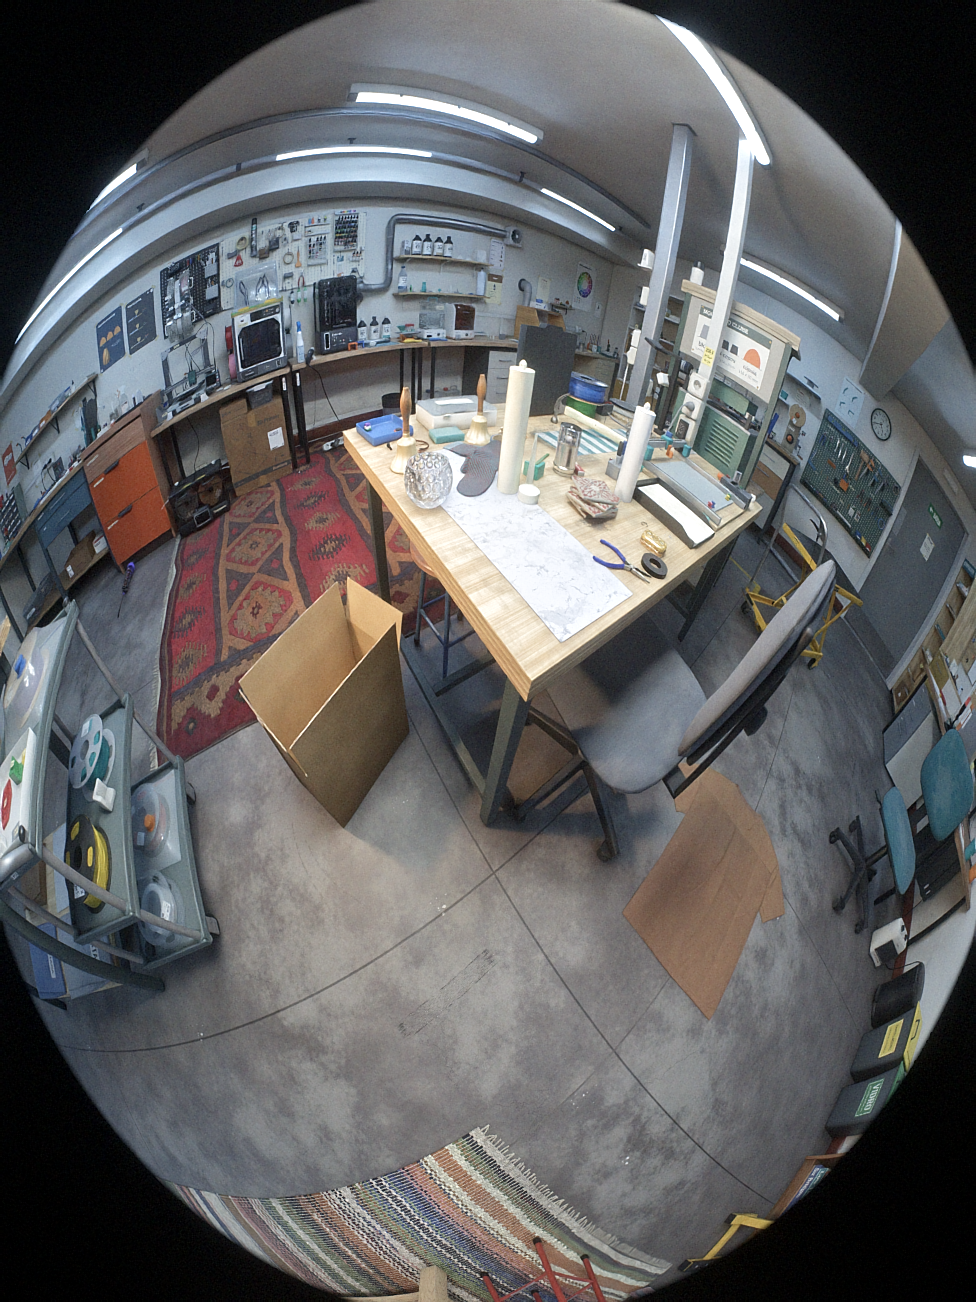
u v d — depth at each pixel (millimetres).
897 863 472
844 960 592
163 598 1380
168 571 1518
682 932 840
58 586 933
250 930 698
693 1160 301
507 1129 487
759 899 874
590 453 933
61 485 685
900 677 1630
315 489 2114
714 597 1953
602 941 840
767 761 1254
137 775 824
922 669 1253
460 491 667
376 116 624
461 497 660
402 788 1067
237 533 1768
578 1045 650
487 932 843
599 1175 356
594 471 850
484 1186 350
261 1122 324
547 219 2063
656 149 669
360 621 960
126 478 1173
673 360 1260
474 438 842
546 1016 706
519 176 1533
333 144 798
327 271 1794
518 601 500
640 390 1416
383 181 1249
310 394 2425
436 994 721
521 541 591
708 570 1580
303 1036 562
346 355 2011
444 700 1283
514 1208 291
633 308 3060
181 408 1360
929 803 433
